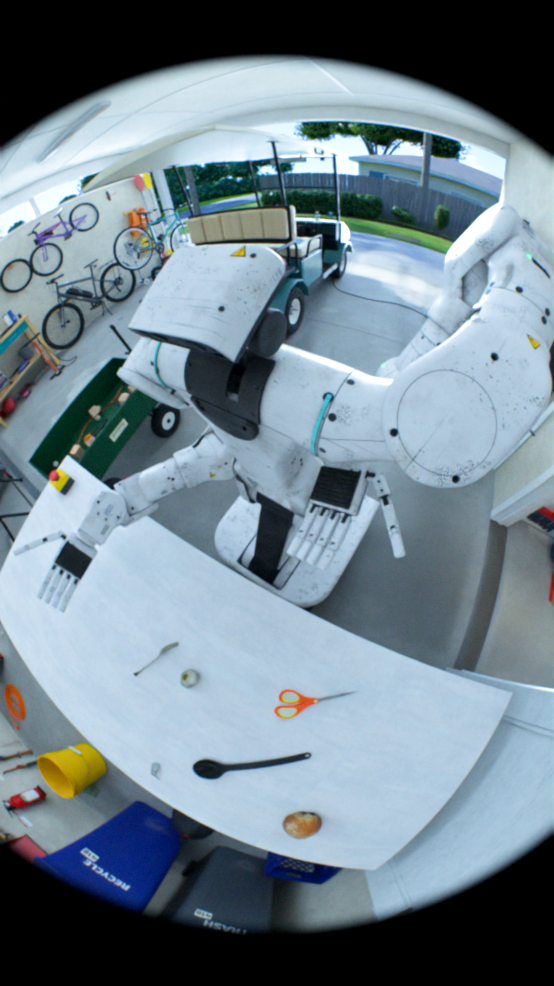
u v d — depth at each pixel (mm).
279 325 214
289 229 1384
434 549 1281
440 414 169
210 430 645
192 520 1488
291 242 1408
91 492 784
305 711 484
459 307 223
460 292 210
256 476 528
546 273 97
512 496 1110
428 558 1266
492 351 134
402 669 498
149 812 664
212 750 448
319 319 2231
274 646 558
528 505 998
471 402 154
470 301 212
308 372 235
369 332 2096
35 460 1249
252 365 249
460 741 374
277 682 521
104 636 587
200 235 1565
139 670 539
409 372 173
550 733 225
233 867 400
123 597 632
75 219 1542
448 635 1079
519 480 1085
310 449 266
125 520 535
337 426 230
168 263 171
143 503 560
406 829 253
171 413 1661
